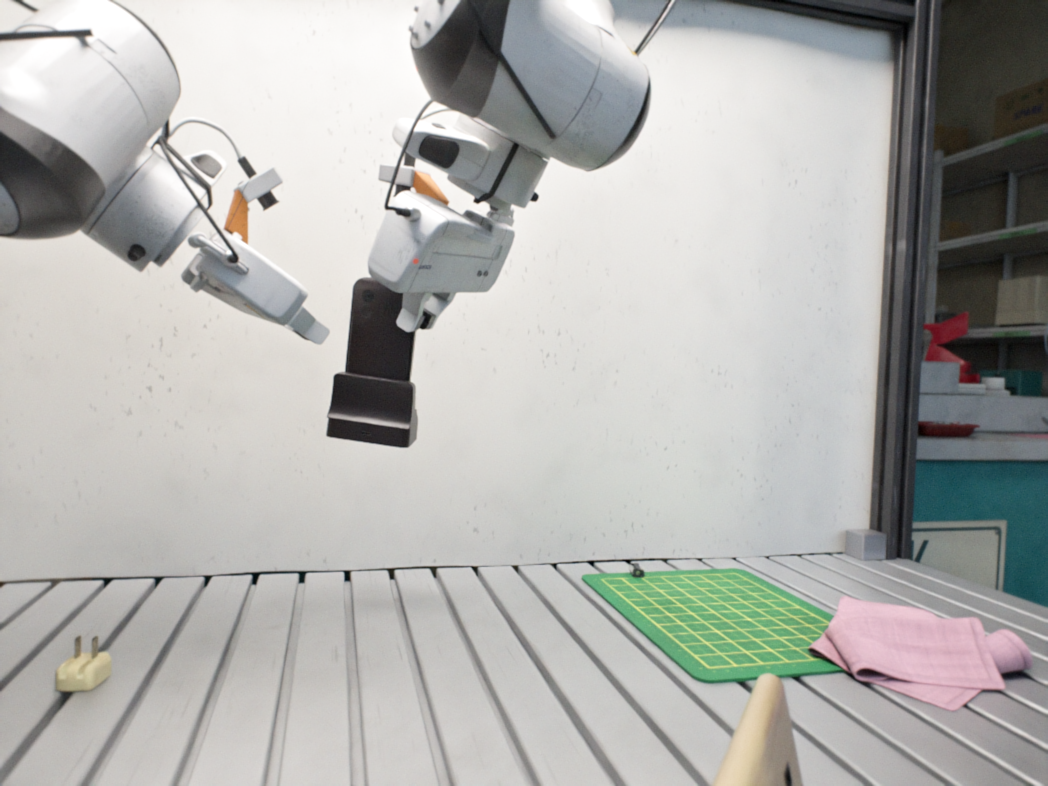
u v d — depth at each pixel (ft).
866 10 3.159
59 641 2.049
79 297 2.592
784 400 3.296
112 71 1.516
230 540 2.741
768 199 3.223
